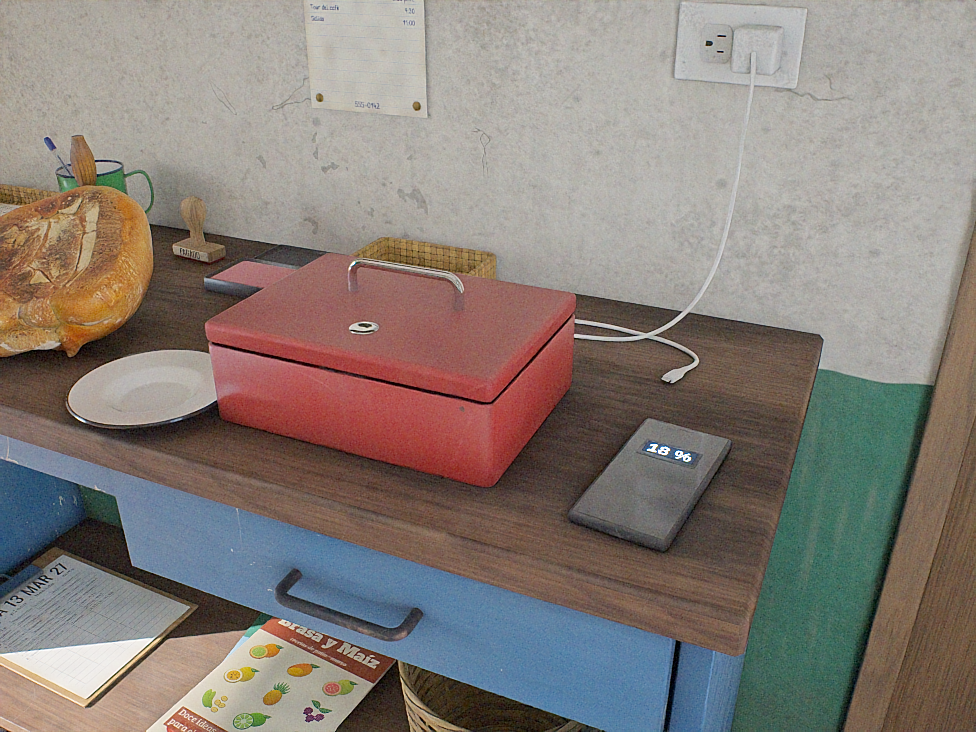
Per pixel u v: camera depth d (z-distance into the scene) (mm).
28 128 1232
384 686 1229
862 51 774
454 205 1007
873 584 990
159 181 1173
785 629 1064
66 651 1274
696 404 763
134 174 1186
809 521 990
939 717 1051
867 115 794
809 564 1013
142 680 1234
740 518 619
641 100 872
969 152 772
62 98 1182
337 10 961
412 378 632
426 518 619
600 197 932
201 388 762
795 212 856
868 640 1010
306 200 1088
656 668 600
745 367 825
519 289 755
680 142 873
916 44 754
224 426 728
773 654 1087
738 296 915
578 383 796
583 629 612
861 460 935
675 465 662
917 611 970
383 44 956
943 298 833
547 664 641
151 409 749
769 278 894
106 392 757
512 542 595
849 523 971
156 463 697
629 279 957
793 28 784
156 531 770
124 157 1181
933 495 905
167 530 762
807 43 790
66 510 1525
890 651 1004
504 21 894
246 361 693
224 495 679
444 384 623
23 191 1258
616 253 951
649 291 954
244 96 1061
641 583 559
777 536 1015
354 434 679
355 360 647
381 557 665
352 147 1029
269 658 1255
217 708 1173
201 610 1361
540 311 714
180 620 1336
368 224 1065
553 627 623
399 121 990
